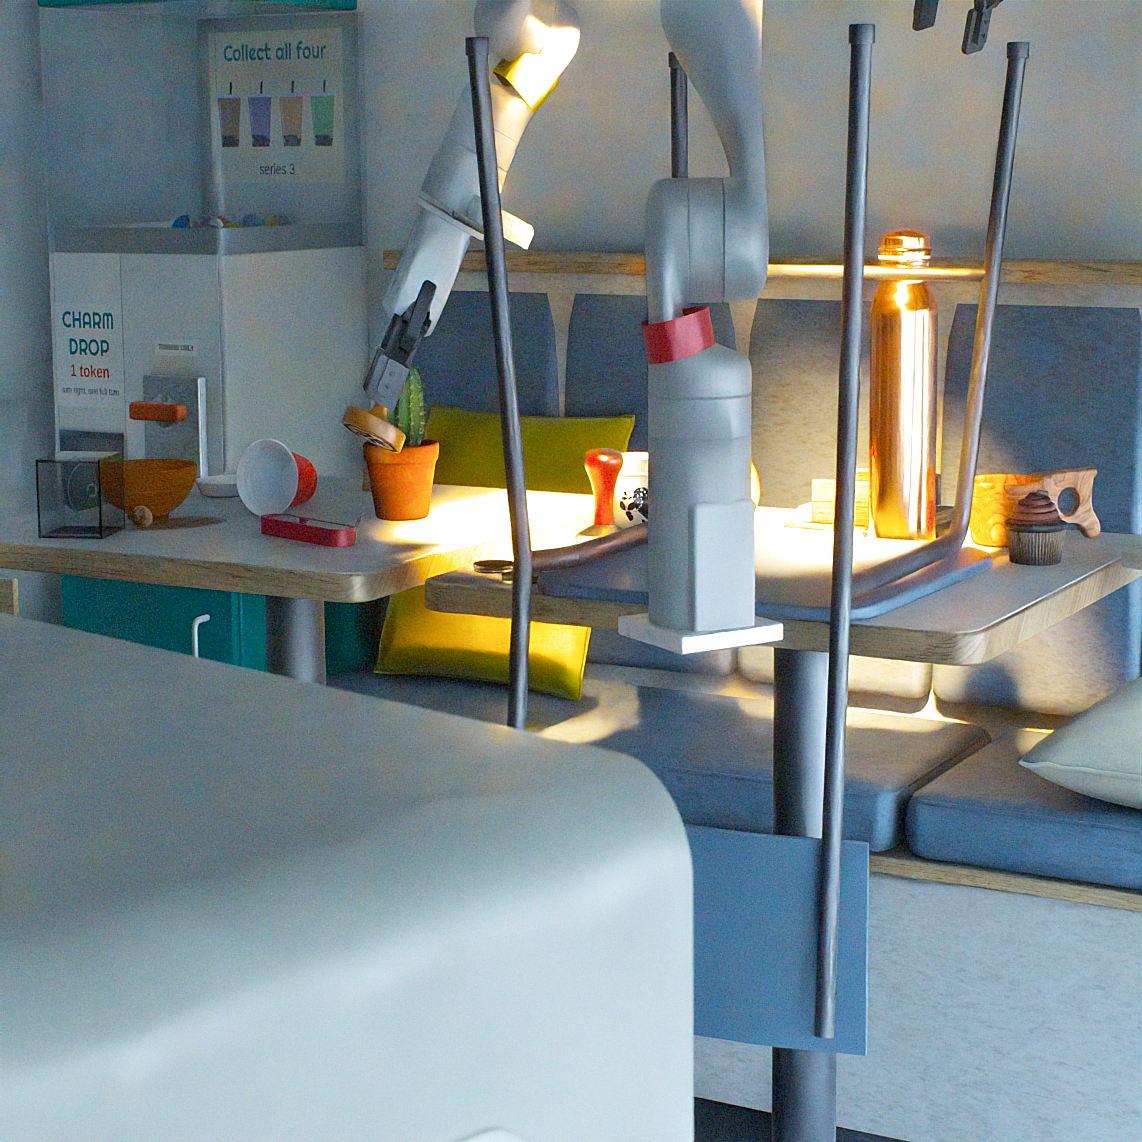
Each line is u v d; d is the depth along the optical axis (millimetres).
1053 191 3143
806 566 2377
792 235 3334
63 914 867
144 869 920
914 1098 2873
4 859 935
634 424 3409
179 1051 858
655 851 1052
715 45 2050
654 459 2059
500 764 1072
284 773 1060
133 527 2750
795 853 2163
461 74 3566
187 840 958
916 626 2146
